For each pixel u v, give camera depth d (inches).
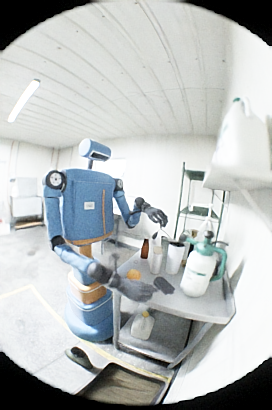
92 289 31.15
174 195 92.20
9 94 28.87
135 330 25.84
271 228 10.60
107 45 20.25
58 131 91.28
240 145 10.69
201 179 71.53
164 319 34.43
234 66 15.42
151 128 85.71
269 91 7.31
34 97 39.01
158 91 44.41
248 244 16.74
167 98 48.60
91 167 31.33
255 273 11.53
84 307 28.72
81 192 26.93
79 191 26.46
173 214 93.18
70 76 32.63
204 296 18.02
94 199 29.99
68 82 36.08
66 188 25.11
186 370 12.08
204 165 81.58
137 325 26.01
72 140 118.55
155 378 13.10
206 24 8.18
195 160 84.06
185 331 28.20
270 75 5.30
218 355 7.97
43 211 144.29
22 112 49.41
